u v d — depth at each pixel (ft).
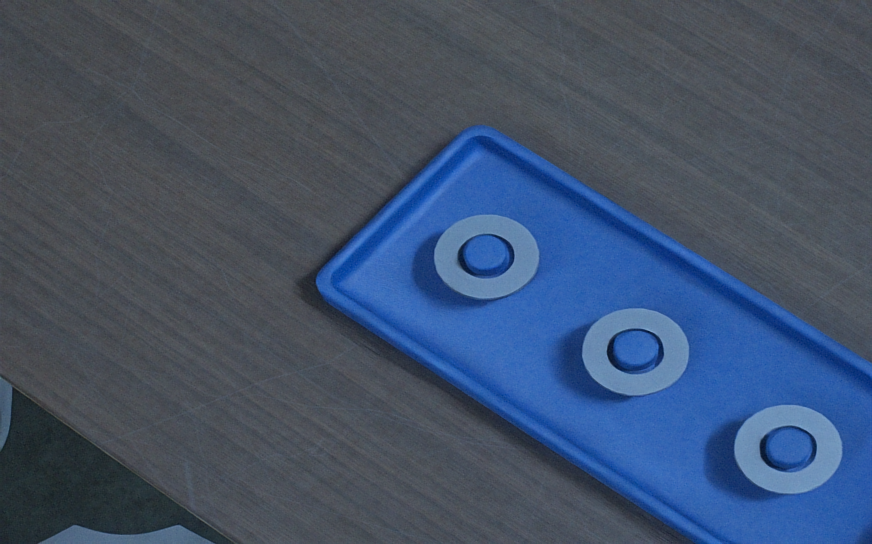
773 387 1.397
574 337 1.417
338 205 1.468
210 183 1.480
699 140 1.466
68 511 4.293
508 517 1.391
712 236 1.443
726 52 1.485
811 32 1.486
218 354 1.440
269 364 1.436
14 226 1.480
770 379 1.399
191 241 1.468
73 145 1.497
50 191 1.487
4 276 1.469
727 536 1.367
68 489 4.308
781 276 1.431
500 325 1.423
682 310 1.418
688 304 1.419
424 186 1.440
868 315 1.418
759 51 1.484
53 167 1.492
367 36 1.508
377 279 1.439
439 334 1.424
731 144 1.463
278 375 1.433
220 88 1.503
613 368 1.379
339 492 1.404
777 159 1.457
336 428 1.418
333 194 1.471
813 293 1.425
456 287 1.404
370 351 1.434
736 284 1.401
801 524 1.366
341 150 1.481
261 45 1.511
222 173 1.482
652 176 1.460
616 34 1.495
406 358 1.430
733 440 1.387
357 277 1.441
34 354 1.449
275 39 1.512
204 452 1.419
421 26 1.507
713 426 1.391
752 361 1.403
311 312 1.445
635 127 1.472
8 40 1.527
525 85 1.487
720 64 1.483
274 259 1.459
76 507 4.295
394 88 1.494
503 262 1.398
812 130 1.462
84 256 1.469
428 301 1.432
